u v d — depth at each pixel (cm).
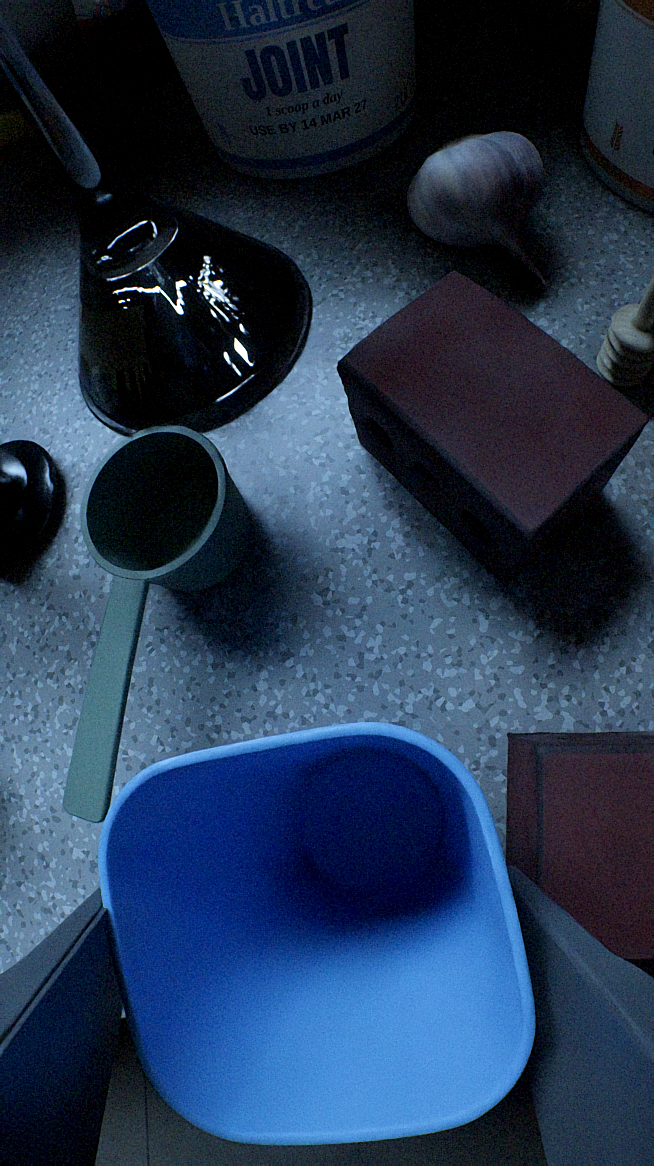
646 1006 5.3
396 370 14.7
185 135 27.5
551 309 20.2
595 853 10.8
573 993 6.2
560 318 20.0
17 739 19.4
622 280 20.0
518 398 13.9
